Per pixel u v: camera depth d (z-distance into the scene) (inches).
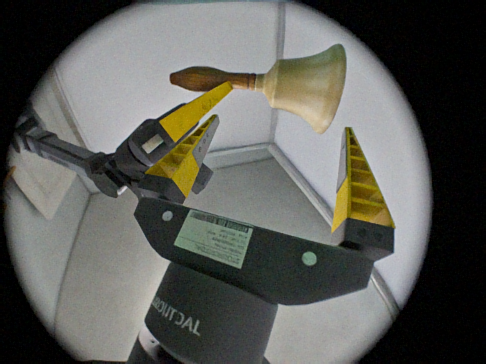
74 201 70.26
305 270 2.89
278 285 2.87
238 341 2.50
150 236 3.84
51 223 55.11
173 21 21.28
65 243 59.91
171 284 3.02
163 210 4.06
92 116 27.43
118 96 26.39
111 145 31.39
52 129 53.08
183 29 22.20
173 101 28.63
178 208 4.00
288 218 65.29
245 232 3.40
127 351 39.93
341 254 2.88
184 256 3.45
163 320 2.70
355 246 3.27
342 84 4.86
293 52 23.28
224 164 89.53
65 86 23.46
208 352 2.36
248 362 2.51
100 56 22.18
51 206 49.06
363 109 15.38
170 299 2.84
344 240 3.23
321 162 23.44
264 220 65.51
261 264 3.09
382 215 3.42
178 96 28.26
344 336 38.39
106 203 78.49
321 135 22.29
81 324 44.29
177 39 22.93
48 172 49.75
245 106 31.31
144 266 56.37
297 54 22.59
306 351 37.56
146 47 22.84
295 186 76.78
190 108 7.18
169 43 23.09
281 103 6.44
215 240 3.45
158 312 2.85
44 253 49.14
